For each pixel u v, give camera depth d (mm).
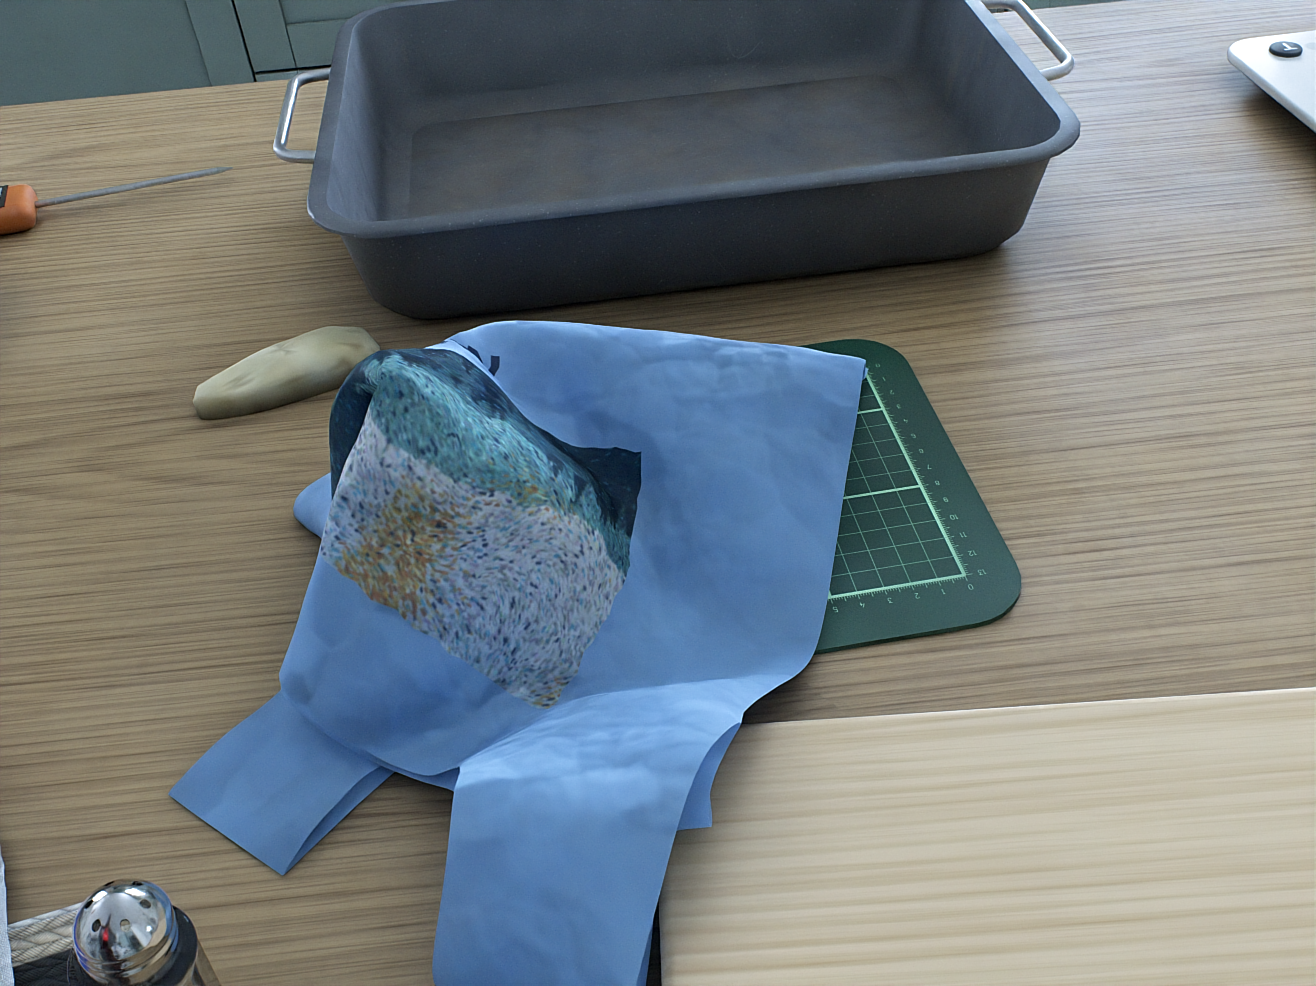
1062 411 528
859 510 487
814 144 714
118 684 447
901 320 584
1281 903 340
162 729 431
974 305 590
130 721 434
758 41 771
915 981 330
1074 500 488
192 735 428
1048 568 462
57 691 446
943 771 378
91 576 489
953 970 332
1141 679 422
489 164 719
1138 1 841
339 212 586
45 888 387
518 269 579
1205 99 730
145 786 413
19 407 574
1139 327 569
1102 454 507
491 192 694
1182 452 505
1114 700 396
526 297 592
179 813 405
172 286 645
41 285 653
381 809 401
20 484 533
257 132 773
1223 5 828
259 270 651
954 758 381
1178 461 501
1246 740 380
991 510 486
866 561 467
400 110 757
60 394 580
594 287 593
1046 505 487
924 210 583
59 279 657
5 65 1880
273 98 808
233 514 511
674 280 596
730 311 598
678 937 343
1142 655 429
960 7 699
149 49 1883
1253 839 355
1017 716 391
